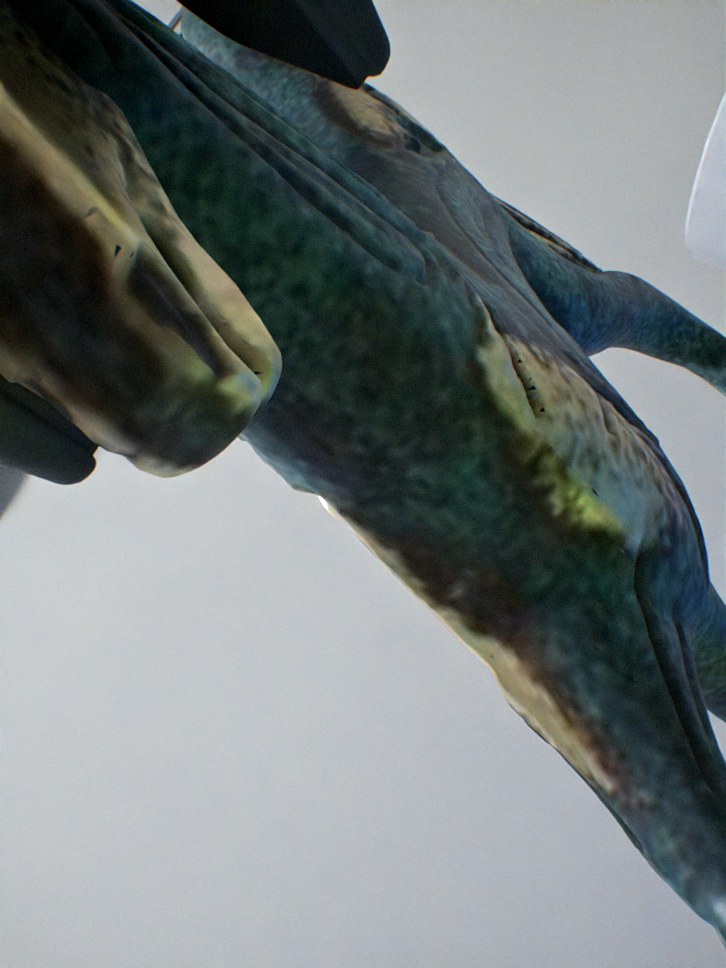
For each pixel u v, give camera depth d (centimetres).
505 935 71.0
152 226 7.4
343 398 9.5
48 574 78.2
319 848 73.3
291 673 75.0
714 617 12.4
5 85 6.8
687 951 69.3
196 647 76.1
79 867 75.3
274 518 76.6
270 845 73.7
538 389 10.0
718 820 9.9
